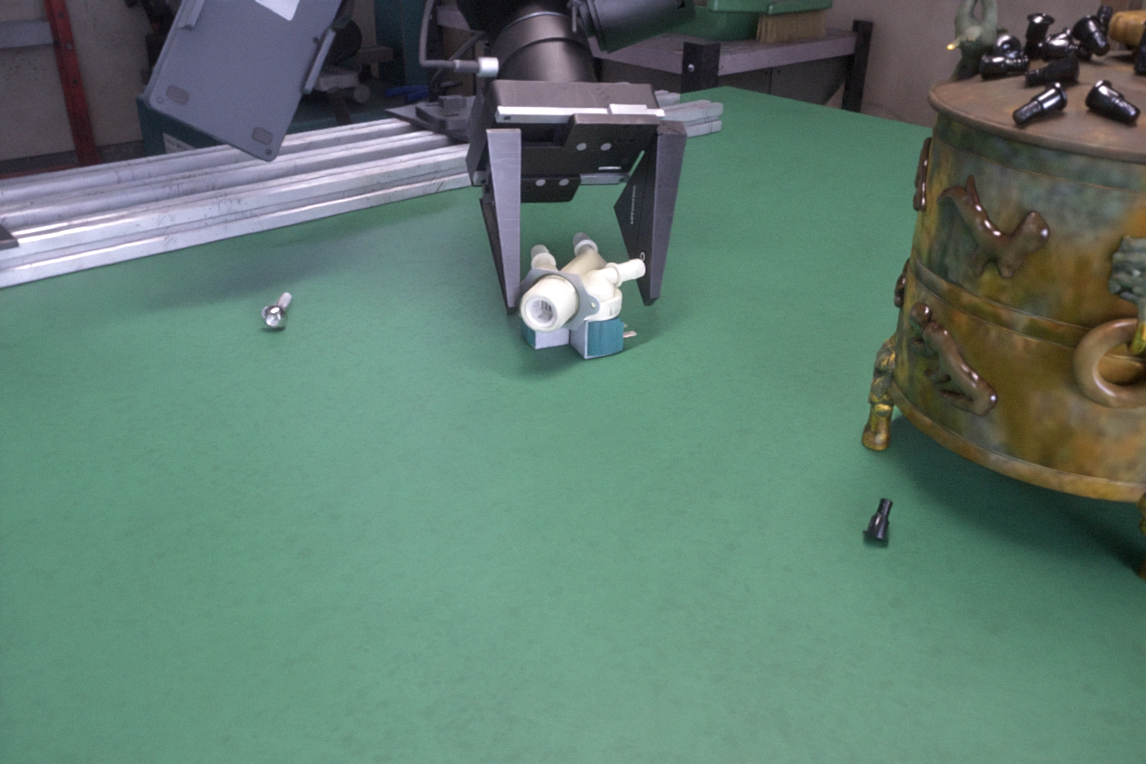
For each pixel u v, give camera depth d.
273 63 0.578
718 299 0.663
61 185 0.779
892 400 0.473
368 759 0.317
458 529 0.428
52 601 0.382
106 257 0.696
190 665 0.353
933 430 0.429
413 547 0.416
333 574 0.400
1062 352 0.375
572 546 0.419
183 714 0.333
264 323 0.602
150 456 0.477
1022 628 0.378
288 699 0.340
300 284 0.674
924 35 1.660
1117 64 0.385
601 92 0.559
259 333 0.603
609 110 0.551
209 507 0.440
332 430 0.501
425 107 0.962
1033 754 0.324
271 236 0.760
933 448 0.496
